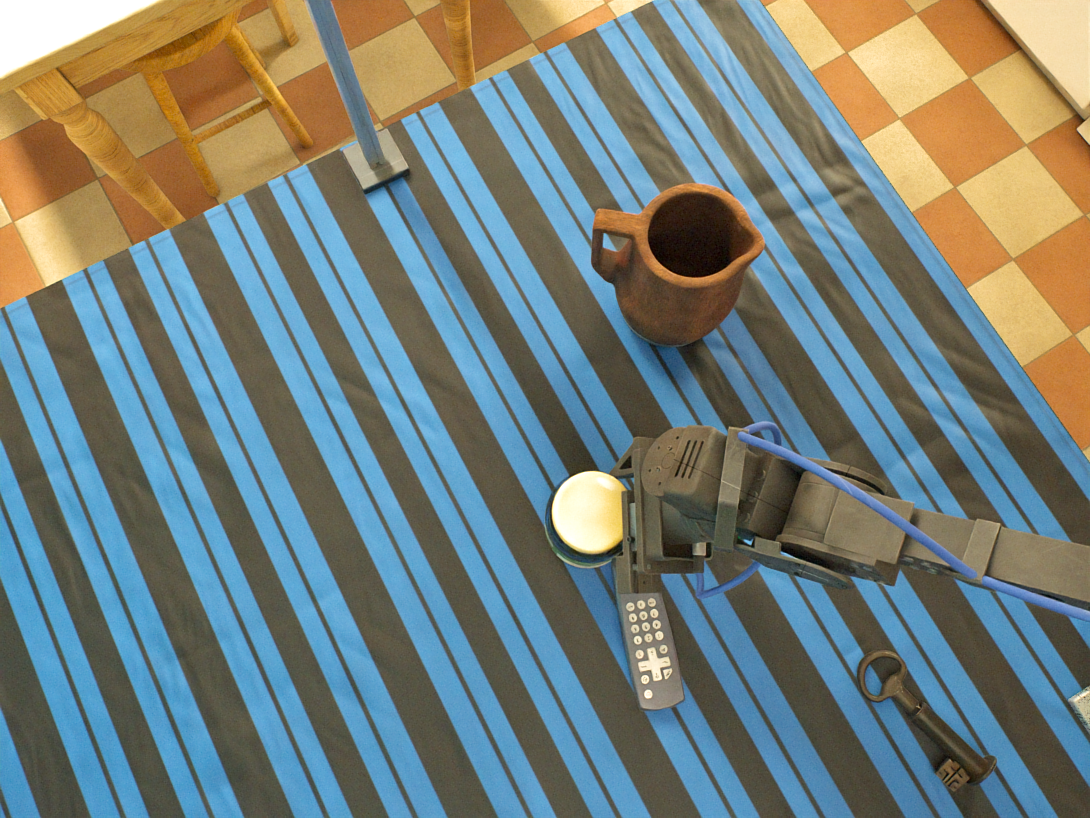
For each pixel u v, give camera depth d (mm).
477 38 1957
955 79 1930
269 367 938
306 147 1882
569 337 946
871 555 545
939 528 540
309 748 841
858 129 1899
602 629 869
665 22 1047
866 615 872
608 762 837
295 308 955
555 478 907
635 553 728
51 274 1814
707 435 602
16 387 933
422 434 919
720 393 930
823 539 569
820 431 920
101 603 875
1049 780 833
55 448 916
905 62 1941
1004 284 1807
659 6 1053
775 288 961
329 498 902
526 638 867
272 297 958
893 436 918
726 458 594
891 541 542
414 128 1011
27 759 838
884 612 873
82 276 965
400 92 1923
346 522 896
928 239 975
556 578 881
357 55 1946
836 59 1943
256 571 883
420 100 1917
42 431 920
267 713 849
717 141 1007
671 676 837
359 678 857
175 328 949
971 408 926
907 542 547
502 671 859
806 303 956
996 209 1850
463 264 968
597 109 1017
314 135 1896
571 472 909
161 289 961
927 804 828
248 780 834
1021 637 866
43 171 1874
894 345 944
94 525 895
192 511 899
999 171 1873
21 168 1876
